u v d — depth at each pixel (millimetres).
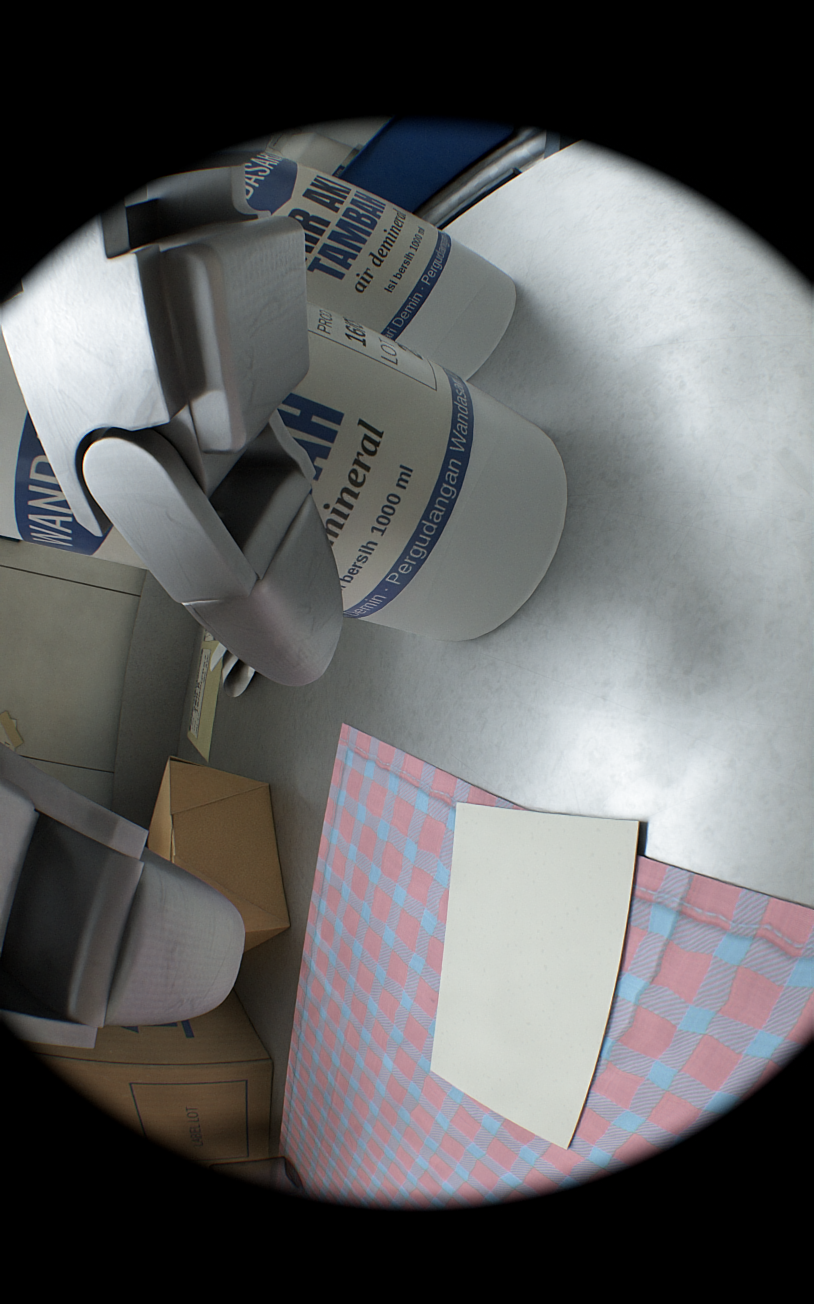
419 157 369
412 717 177
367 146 351
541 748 126
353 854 192
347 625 234
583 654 120
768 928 65
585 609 122
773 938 63
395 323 155
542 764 125
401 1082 135
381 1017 154
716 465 93
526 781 128
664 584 103
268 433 64
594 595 120
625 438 117
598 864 101
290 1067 212
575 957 98
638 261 113
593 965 94
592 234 132
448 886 142
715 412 93
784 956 60
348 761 208
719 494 92
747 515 86
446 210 413
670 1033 73
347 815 201
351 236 124
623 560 114
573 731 119
